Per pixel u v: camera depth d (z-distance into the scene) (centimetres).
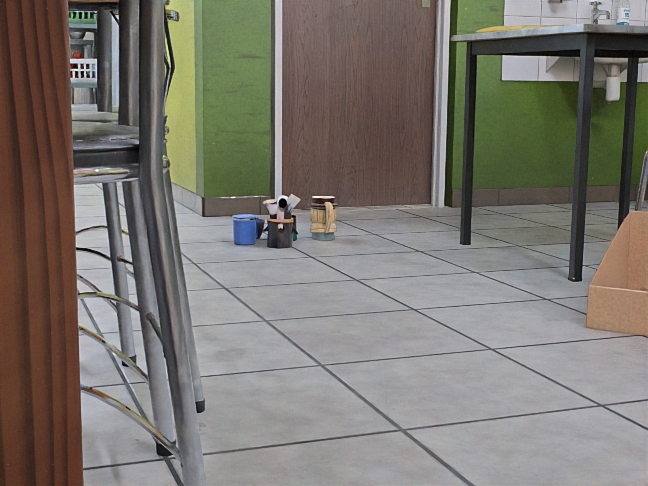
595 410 174.4
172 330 116.2
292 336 223.1
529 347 216.0
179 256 166.6
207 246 344.2
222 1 407.9
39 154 44.0
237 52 413.6
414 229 390.1
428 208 456.8
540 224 408.1
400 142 455.8
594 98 478.9
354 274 296.5
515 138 467.1
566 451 154.7
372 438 159.4
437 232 382.8
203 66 409.5
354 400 178.5
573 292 274.1
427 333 227.1
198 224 397.2
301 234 373.9
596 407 176.1
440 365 201.4
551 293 272.5
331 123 442.4
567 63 469.6
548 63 463.6
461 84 452.5
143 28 111.6
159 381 147.7
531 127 469.2
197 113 422.5
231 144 419.1
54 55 43.5
